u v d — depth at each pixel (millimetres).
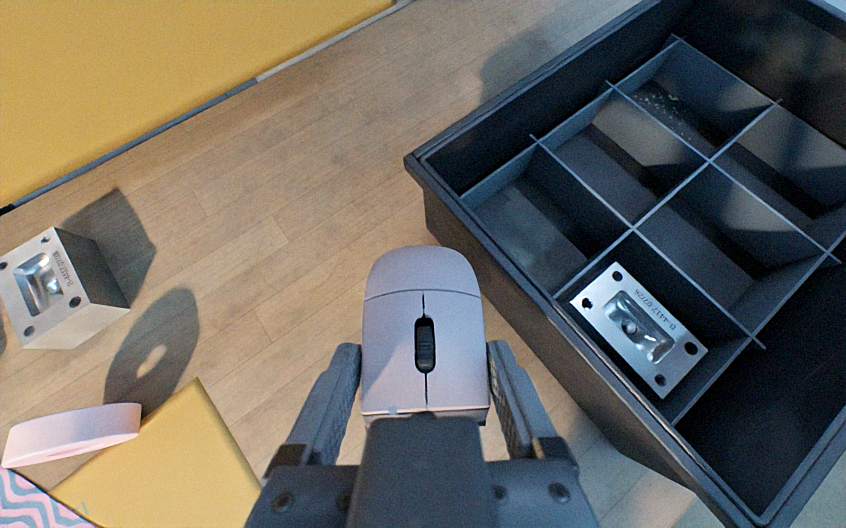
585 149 359
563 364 237
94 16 169
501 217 332
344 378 118
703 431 219
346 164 359
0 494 255
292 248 326
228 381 284
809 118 314
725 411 220
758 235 298
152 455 264
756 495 160
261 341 295
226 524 249
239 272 318
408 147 367
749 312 269
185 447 266
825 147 306
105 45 179
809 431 169
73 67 178
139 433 270
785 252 288
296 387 282
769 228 287
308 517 65
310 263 320
